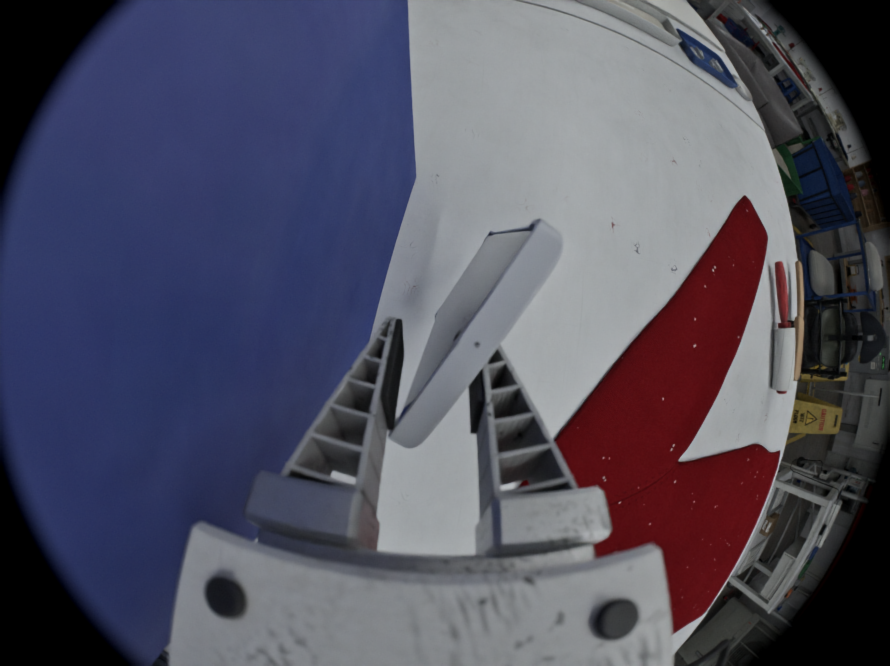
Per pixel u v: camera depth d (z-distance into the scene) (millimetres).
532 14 292
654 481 276
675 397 278
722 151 304
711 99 309
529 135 285
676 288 290
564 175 285
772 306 304
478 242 279
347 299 169
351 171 118
